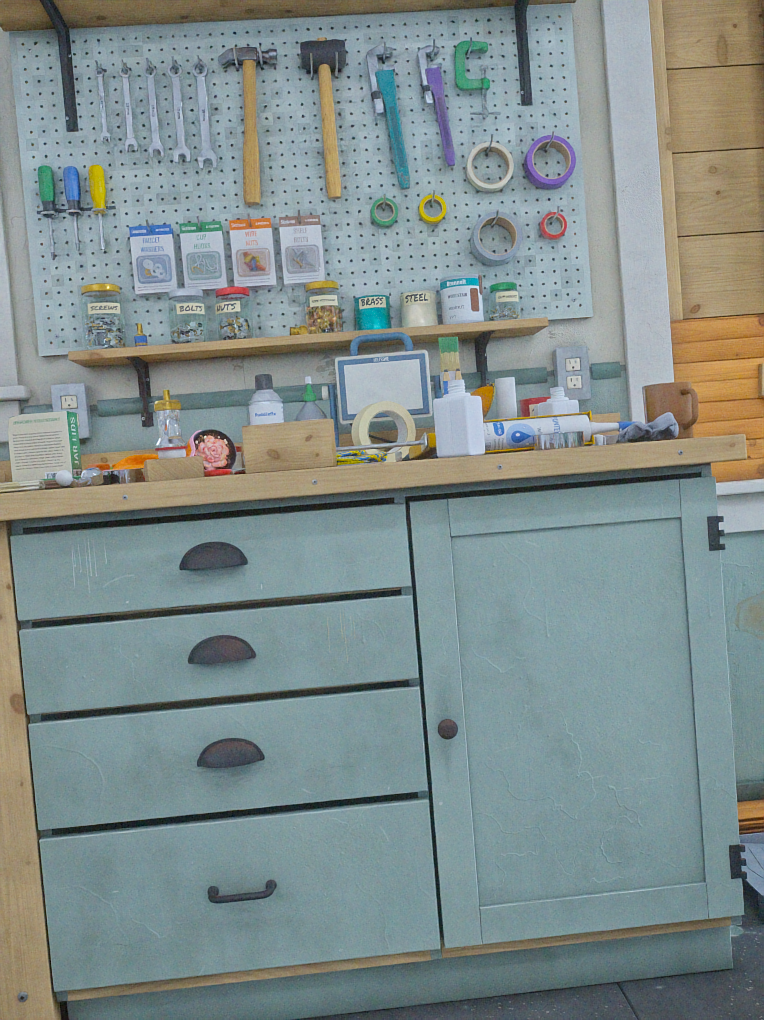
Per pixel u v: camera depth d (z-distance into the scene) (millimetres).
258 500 1549
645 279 2145
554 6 2106
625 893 1593
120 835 1534
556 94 2114
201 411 2110
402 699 1556
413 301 2025
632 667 1586
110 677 1524
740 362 2187
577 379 2125
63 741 1523
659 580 1583
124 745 1529
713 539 1579
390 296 2106
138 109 2056
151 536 1520
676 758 1596
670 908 1599
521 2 2066
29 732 1519
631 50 2124
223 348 1975
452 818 1569
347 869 1560
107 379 2094
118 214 2061
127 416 2100
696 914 1602
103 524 2078
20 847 1524
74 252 2058
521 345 2152
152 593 1523
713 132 2226
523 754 1579
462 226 2111
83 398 2055
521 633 1571
